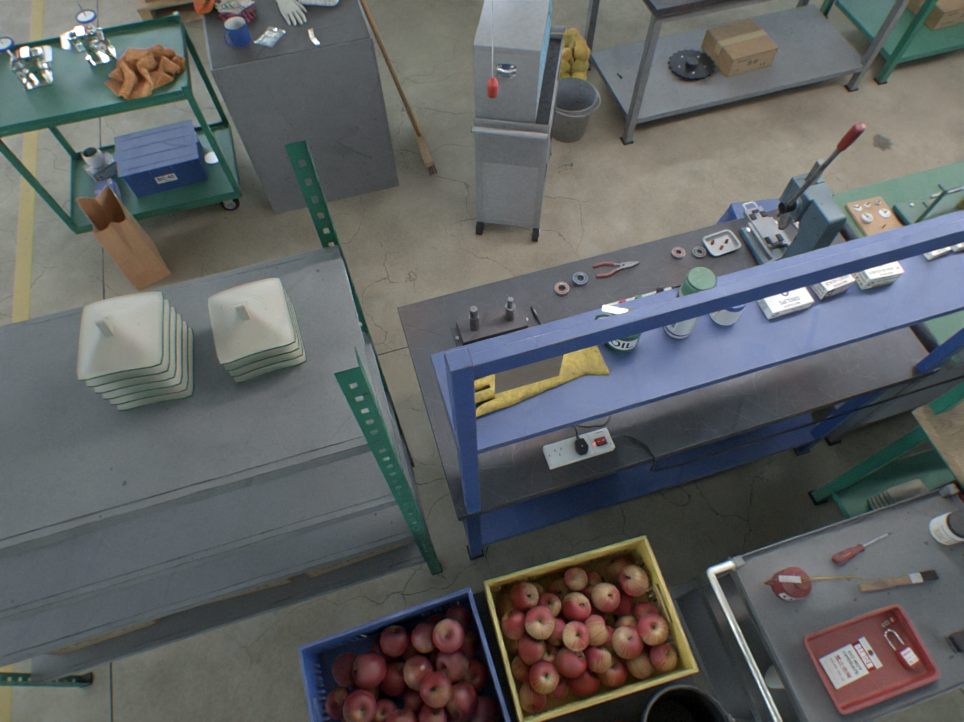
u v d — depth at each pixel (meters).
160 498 1.153
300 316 1.337
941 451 1.883
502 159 2.875
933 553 1.776
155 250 3.173
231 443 1.202
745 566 1.765
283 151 3.083
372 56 2.792
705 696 1.604
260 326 1.195
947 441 1.872
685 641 1.647
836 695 1.609
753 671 1.614
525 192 3.039
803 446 2.687
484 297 2.133
